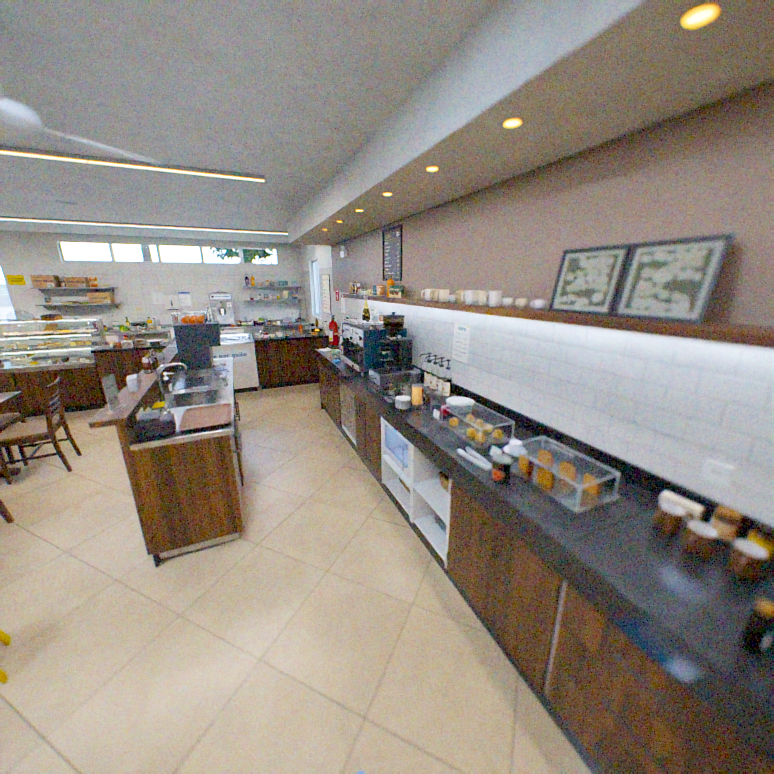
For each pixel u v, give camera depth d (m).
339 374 3.791
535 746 1.395
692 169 1.275
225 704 1.538
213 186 3.337
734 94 1.150
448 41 1.339
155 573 2.232
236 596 2.067
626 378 1.585
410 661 1.710
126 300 7.061
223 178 3.082
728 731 0.856
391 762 1.350
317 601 2.033
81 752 1.381
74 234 6.480
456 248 2.644
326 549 2.429
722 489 1.307
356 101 1.780
